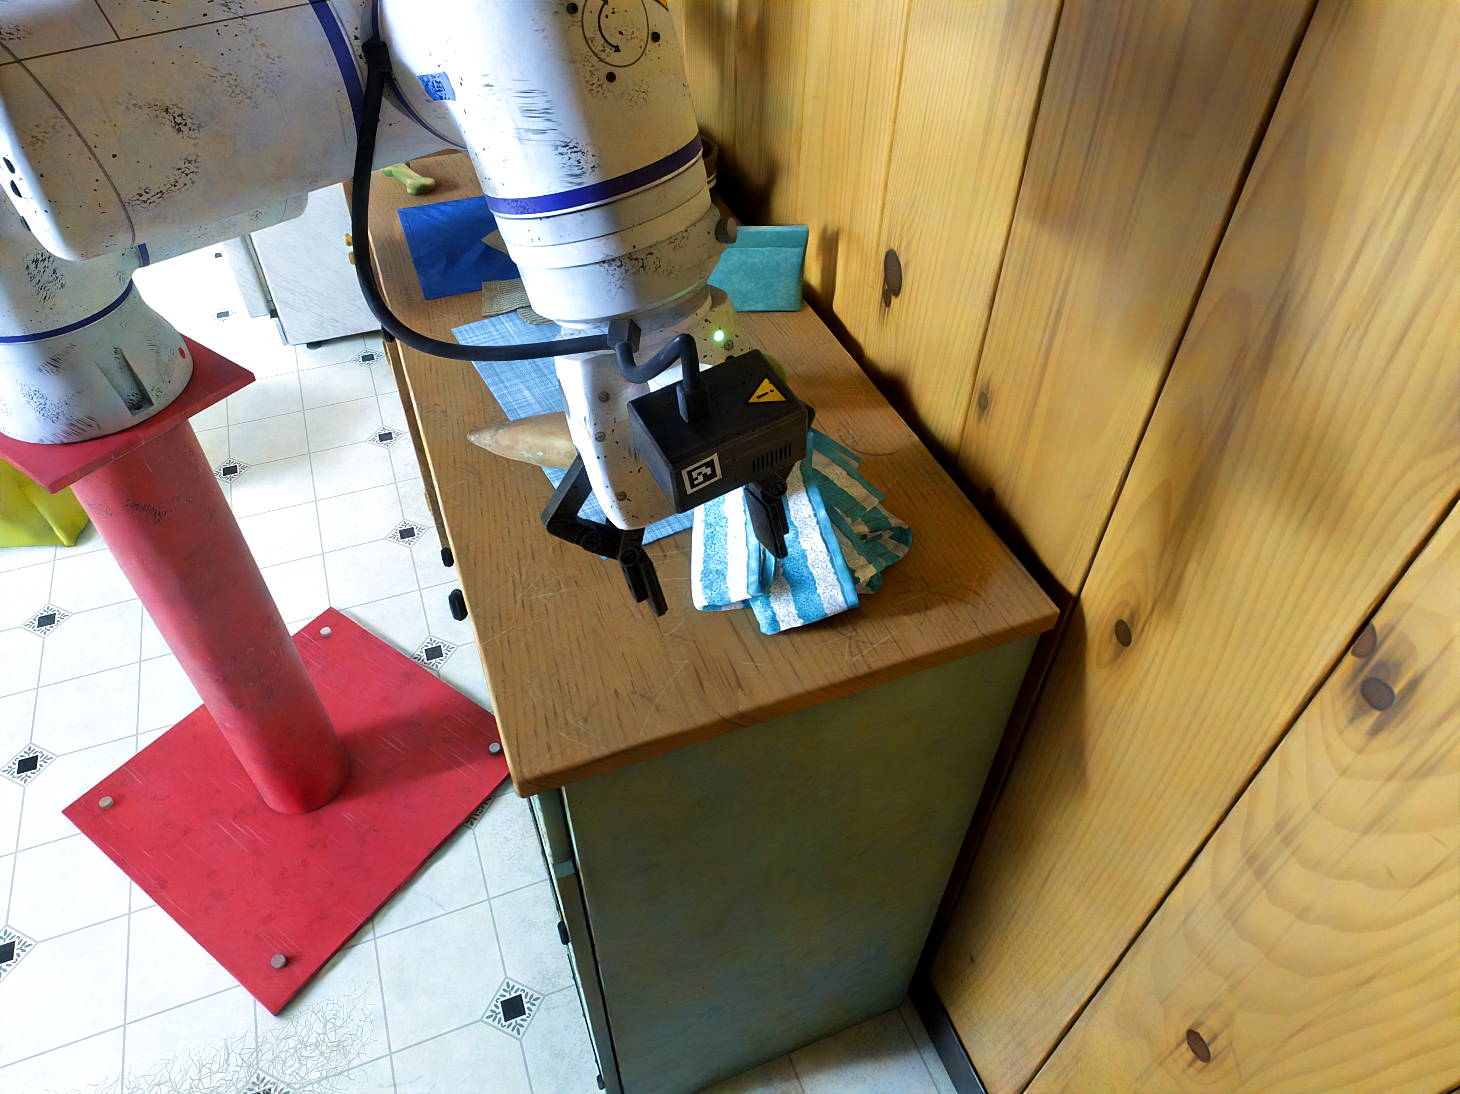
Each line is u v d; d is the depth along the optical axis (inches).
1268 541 22.82
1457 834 20.08
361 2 16.73
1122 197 24.46
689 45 50.37
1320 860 23.76
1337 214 19.17
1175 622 26.53
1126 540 27.60
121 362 38.87
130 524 43.54
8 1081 51.07
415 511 81.74
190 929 56.28
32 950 55.85
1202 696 26.25
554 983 54.86
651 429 16.40
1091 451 28.07
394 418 90.49
